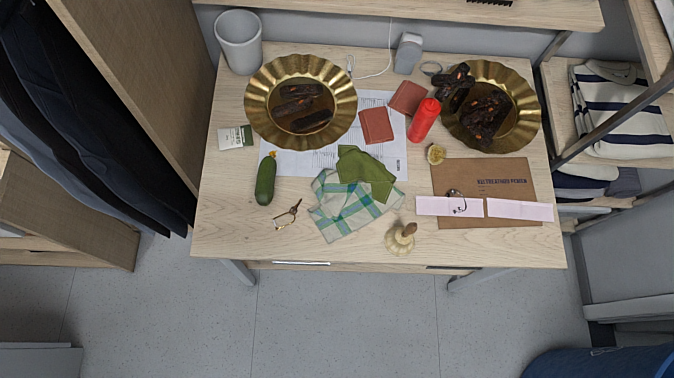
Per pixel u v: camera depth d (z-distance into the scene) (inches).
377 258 41.87
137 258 71.29
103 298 68.52
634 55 51.99
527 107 48.94
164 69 38.05
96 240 57.69
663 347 45.59
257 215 42.51
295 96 47.33
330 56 50.43
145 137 38.20
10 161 40.54
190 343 67.10
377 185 44.29
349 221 43.00
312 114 46.09
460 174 45.80
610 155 45.05
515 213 44.47
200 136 50.98
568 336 72.15
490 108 45.50
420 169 45.85
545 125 60.52
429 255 42.39
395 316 71.15
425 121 42.35
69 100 27.10
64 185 36.71
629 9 37.31
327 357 67.95
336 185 43.44
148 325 67.57
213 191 43.08
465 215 43.95
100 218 58.54
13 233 42.69
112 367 64.94
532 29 48.13
